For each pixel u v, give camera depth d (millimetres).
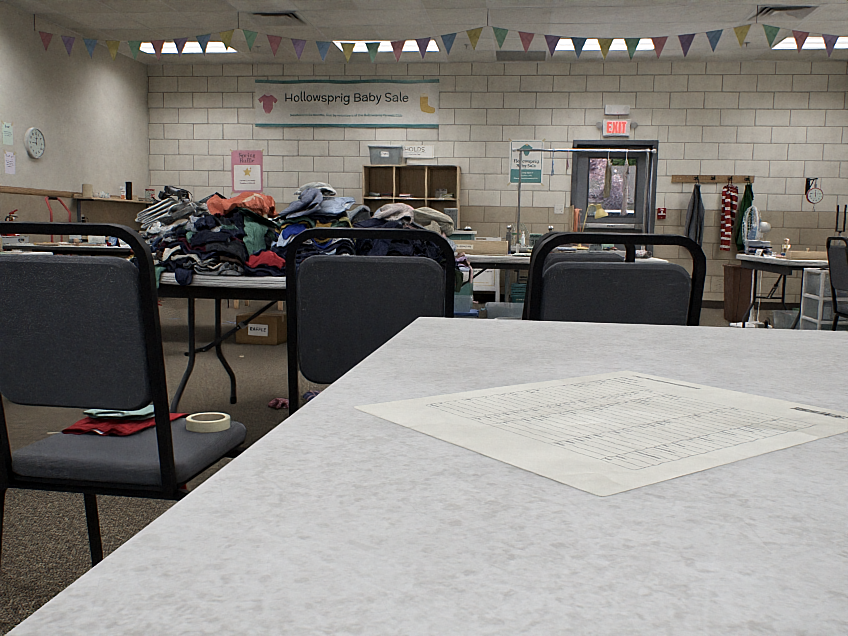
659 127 9975
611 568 291
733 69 9801
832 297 5562
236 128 10617
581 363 740
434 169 10332
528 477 396
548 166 10184
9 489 2807
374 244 3187
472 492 372
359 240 3338
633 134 10020
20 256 1489
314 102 10441
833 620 255
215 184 10730
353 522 331
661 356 792
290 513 340
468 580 279
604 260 2372
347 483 381
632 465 418
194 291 3372
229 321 7785
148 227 3736
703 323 8415
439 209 10377
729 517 346
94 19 8346
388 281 1772
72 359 1522
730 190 9909
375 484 381
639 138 10017
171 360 5509
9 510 2604
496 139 10227
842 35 8396
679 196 10030
